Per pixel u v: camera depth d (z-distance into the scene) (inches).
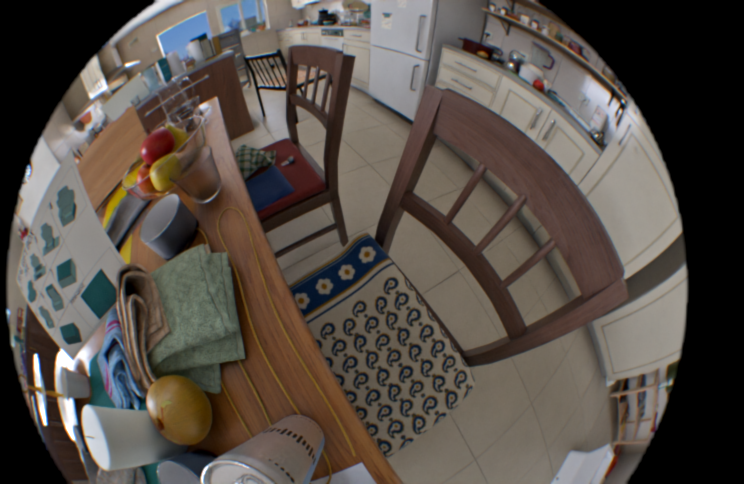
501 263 43.84
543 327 10.42
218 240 12.15
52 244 4.03
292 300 10.81
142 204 13.75
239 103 51.78
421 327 19.82
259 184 28.49
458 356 19.03
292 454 4.59
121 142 13.36
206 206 13.27
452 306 40.70
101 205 15.50
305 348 9.95
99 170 12.68
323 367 9.64
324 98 20.33
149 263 11.86
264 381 9.39
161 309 8.02
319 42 64.51
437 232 16.74
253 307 10.65
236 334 9.52
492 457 28.94
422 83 43.56
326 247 45.63
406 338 20.29
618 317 22.72
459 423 32.69
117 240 12.26
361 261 22.51
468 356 19.10
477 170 11.17
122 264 8.99
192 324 8.26
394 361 19.94
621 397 20.41
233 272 11.35
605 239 5.03
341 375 19.65
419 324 19.92
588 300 6.85
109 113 20.44
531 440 28.74
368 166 54.23
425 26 24.56
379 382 19.34
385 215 19.65
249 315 10.51
